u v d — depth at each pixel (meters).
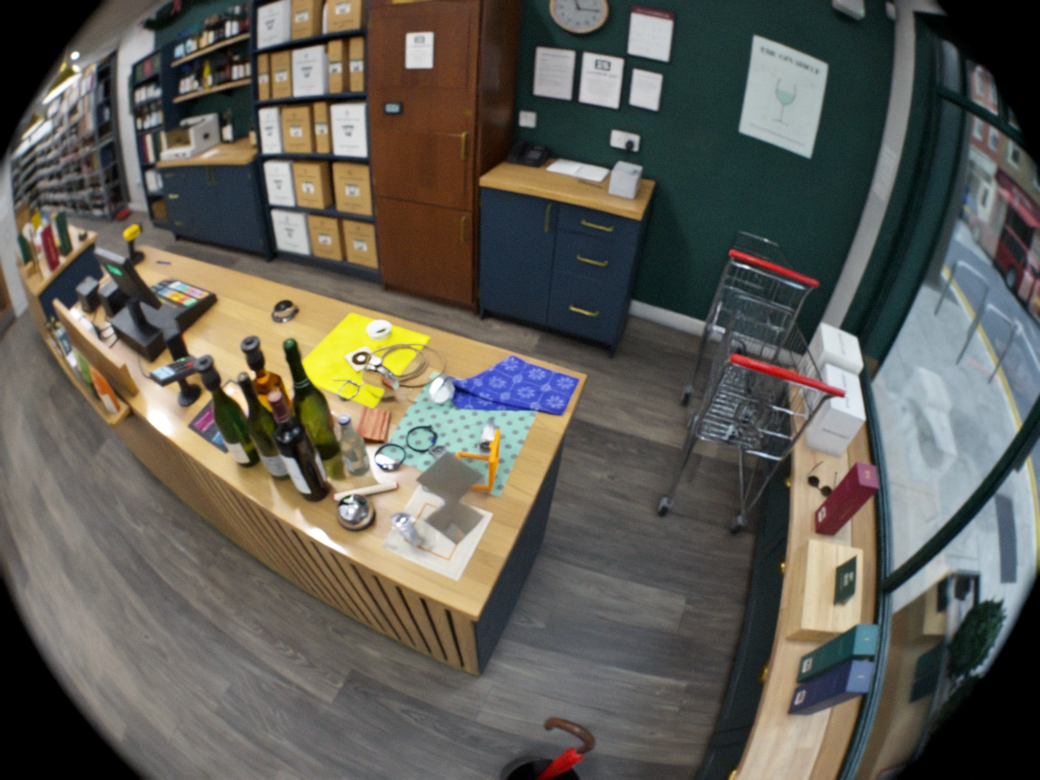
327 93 2.344
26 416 1.927
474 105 2.068
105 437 2.004
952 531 0.871
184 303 1.346
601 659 1.537
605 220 2.218
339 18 1.977
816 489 1.559
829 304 2.429
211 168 2.908
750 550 1.876
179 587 1.508
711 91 1.992
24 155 4.260
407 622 1.154
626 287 2.411
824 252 2.270
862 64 1.446
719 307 2.133
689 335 2.962
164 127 2.991
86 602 1.226
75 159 3.871
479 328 2.884
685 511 2.037
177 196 3.276
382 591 1.028
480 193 2.435
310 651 1.454
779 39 1.615
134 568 1.495
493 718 1.346
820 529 1.395
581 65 2.152
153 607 1.387
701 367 2.748
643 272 2.864
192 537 1.710
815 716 0.889
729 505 2.058
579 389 1.265
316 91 2.333
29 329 2.685
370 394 1.207
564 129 2.456
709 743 1.220
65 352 1.129
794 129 1.917
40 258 1.942
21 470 1.584
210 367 0.818
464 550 0.919
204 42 2.411
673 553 1.881
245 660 1.353
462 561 0.901
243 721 1.138
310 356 1.295
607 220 2.214
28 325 2.733
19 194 4.668
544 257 2.481
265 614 1.530
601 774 1.165
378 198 2.628
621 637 1.605
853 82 1.554
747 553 1.866
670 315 2.963
